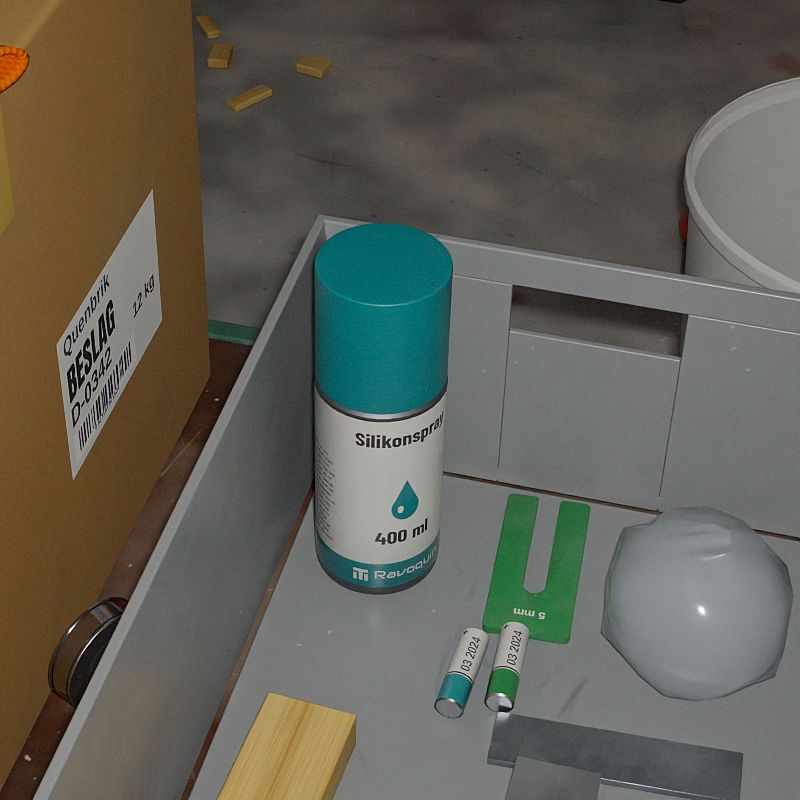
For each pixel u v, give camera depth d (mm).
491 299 972
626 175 1661
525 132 1709
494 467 1047
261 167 1656
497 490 1046
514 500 1031
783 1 1905
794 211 1358
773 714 929
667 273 939
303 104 1735
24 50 732
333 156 1672
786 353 949
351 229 898
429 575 995
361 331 867
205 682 891
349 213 1607
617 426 1006
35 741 921
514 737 908
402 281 869
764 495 1012
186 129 995
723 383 970
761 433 985
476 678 942
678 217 1614
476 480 1069
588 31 1849
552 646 960
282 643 957
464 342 995
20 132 775
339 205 1615
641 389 986
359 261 879
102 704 735
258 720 889
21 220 793
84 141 850
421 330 871
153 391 1020
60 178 829
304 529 1019
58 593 925
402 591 986
